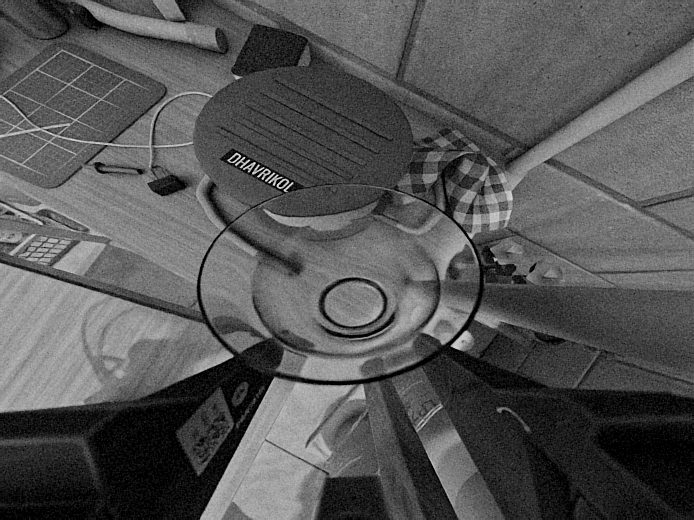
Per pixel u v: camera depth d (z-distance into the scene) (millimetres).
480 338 1062
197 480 57
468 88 267
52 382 287
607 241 387
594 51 190
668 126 211
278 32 288
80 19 295
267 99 184
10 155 274
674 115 202
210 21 322
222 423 65
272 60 283
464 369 72
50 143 280
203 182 276
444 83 275
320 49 315
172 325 306
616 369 622
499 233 535
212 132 176
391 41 261
